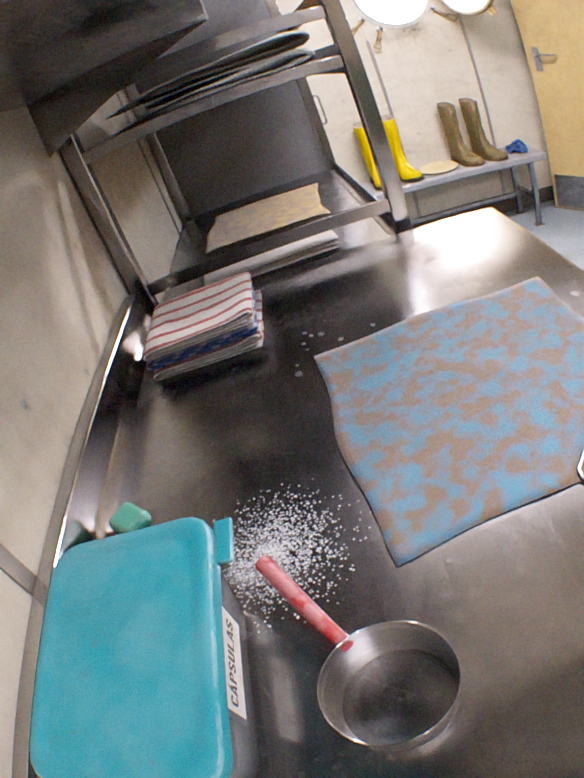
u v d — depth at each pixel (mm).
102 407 572
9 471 390
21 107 566
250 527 426
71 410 540
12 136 531
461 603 308
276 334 667
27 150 571
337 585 354
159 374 670
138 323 785
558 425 395
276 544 403
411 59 2288
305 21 606
